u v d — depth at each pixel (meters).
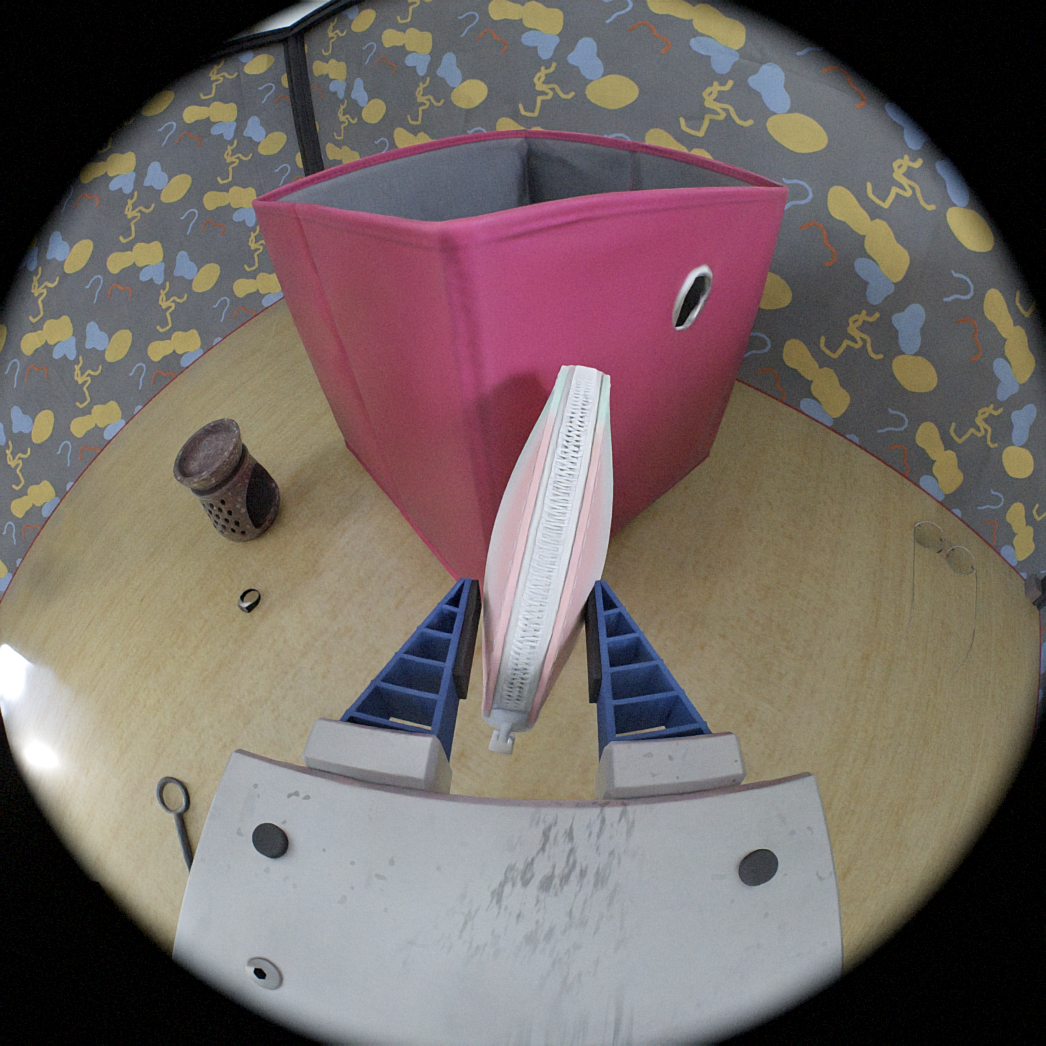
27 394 0.305
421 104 0.392
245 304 0.638
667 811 0.051
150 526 0.396
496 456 0.173
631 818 0.051
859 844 0.189
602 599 0.117
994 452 0.266
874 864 0.172
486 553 0.236
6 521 0.320
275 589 0.348
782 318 0.389
